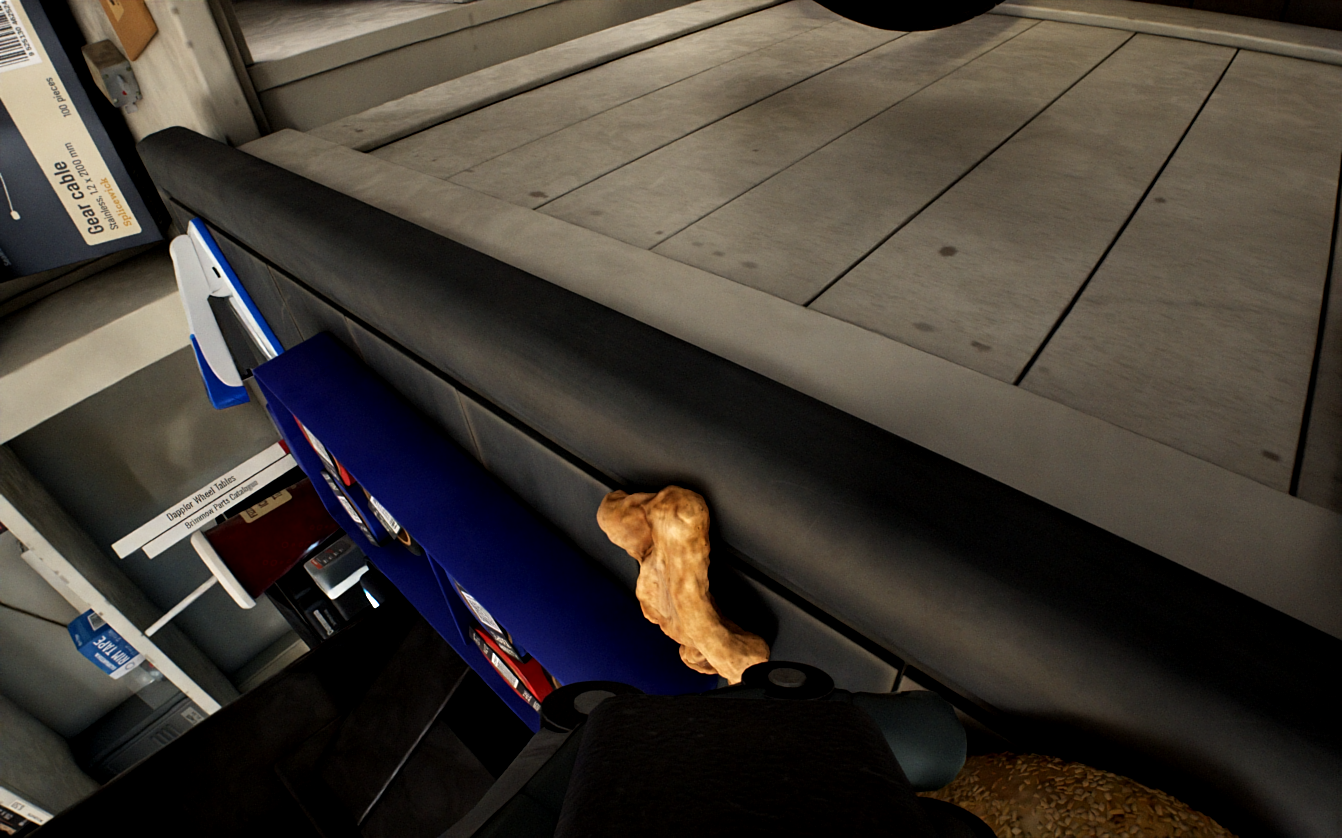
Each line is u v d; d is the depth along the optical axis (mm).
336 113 625
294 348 369
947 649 160
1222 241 326
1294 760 115
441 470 315
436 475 313
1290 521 179
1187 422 233
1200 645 131
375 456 319
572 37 789
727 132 486
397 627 590
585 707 85
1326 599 160
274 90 576
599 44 700
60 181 753
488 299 256
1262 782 117
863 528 166
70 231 790
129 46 572
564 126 526
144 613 1072
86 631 932
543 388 232
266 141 528
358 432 329
